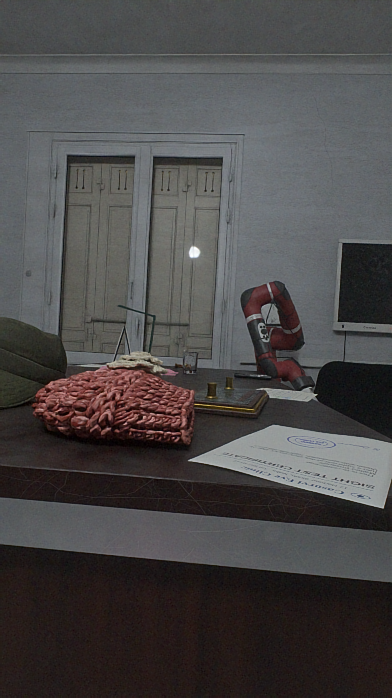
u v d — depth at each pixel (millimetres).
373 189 2750
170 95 2853
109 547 296
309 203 2785
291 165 2792
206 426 458
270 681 293
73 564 303
